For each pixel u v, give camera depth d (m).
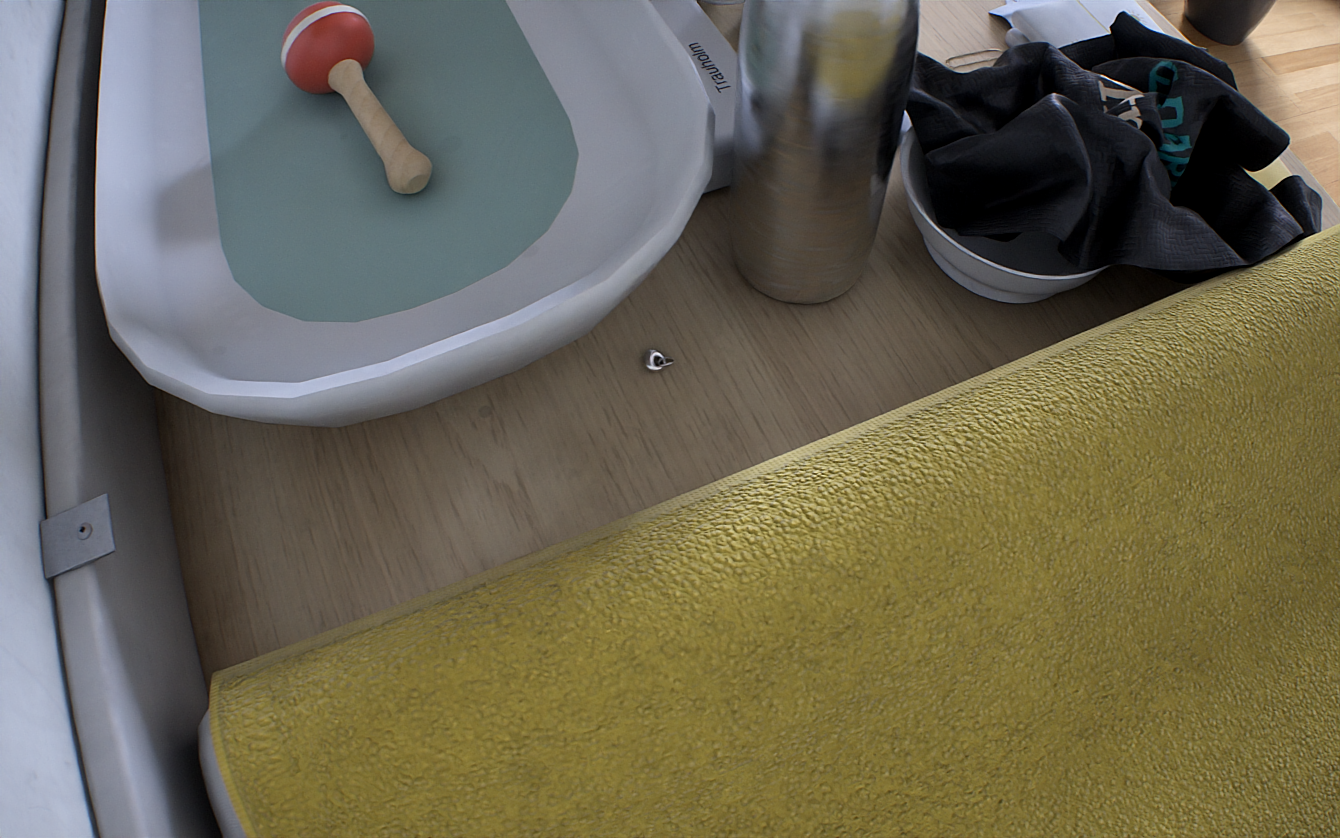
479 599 0.313
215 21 0.512
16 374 0.318
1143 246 0.394
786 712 0.309
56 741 0.255
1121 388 0.347
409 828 0.282
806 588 0.312
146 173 0.415
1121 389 0.347
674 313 0.464
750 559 0.313
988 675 0.327
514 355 0.344
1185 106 0.420
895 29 0.328
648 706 0.299
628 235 0.404
